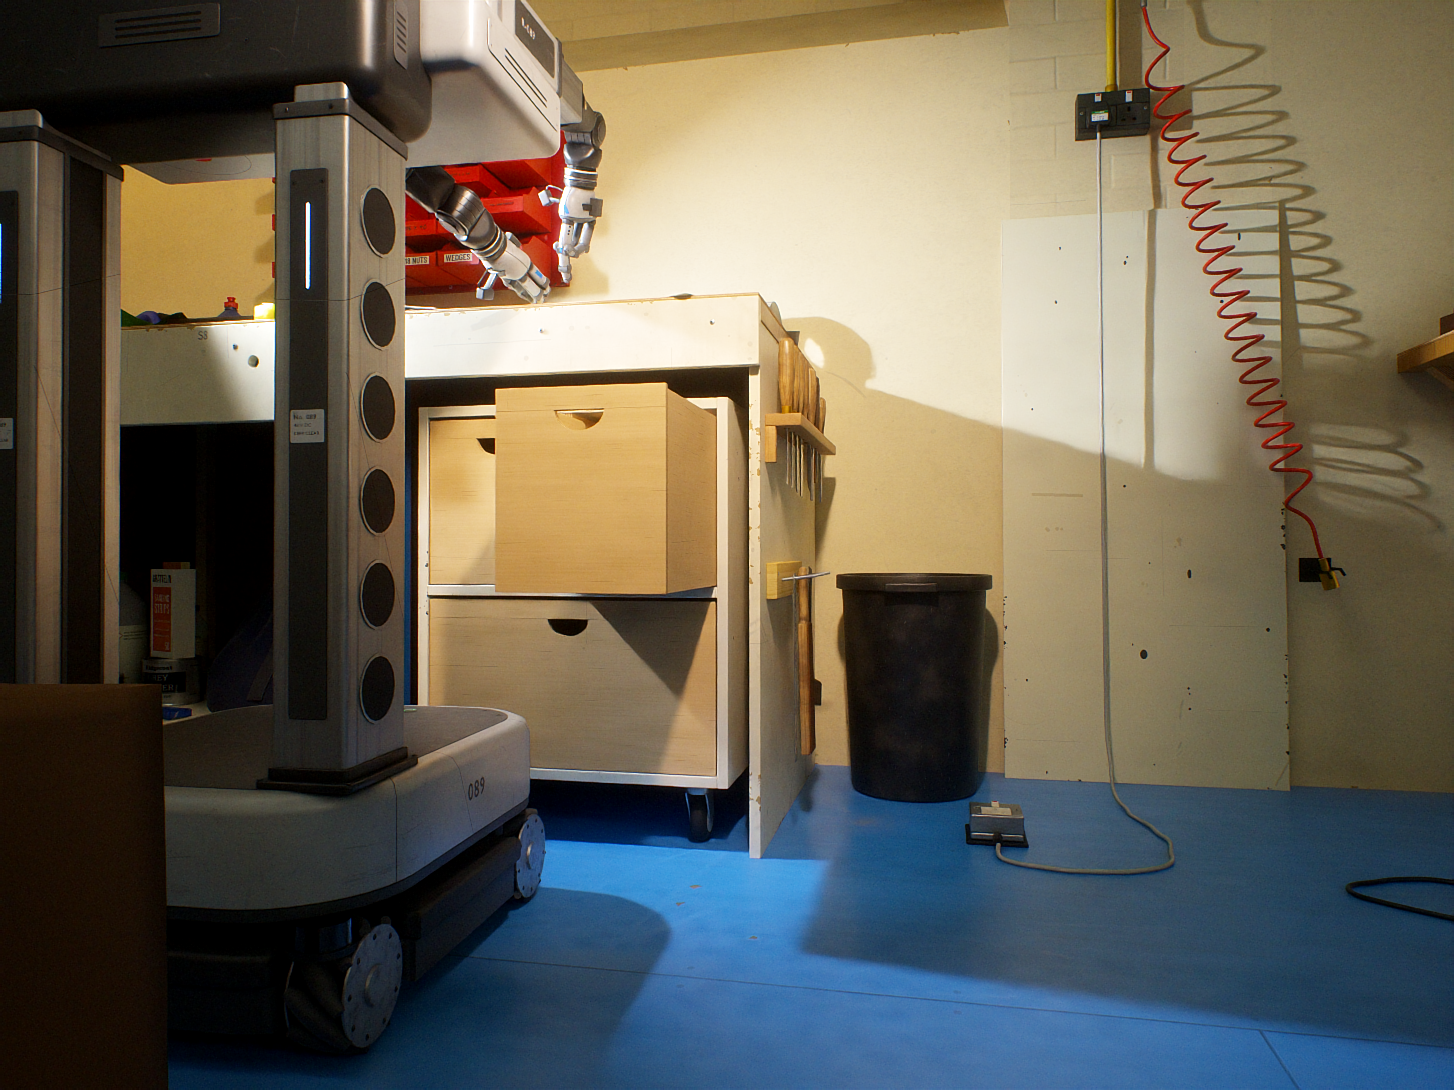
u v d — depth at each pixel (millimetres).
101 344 1120
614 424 1359
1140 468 2134
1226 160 2129
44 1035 507
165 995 550
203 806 950
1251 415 2092
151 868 544
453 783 1137
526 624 1704
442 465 1740
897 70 2277
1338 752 2073
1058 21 2204
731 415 1661
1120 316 2157
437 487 1741
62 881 515
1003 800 1970
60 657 1065
